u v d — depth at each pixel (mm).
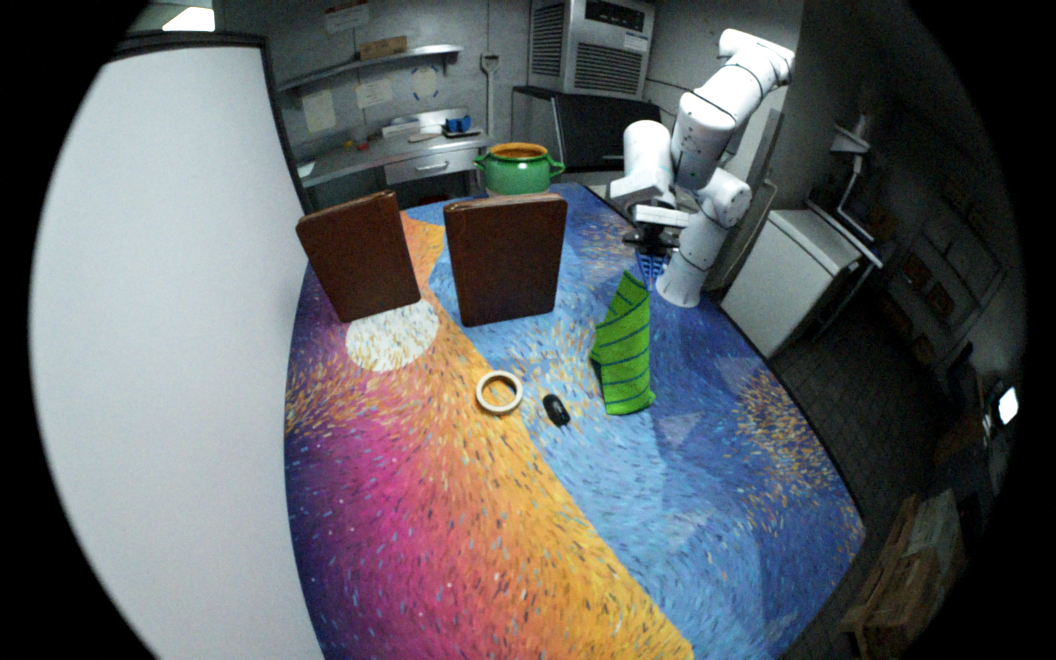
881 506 797
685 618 340
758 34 693
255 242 587
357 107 1415
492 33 1354
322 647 252
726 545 431
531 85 1626
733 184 573
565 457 577
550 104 1342
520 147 1096
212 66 245
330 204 1815
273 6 596
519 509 505
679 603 364
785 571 357
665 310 863
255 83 475
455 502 506
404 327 782
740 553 413
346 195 1828
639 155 481
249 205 553
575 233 1112
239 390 426
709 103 335
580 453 583
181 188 270
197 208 331
